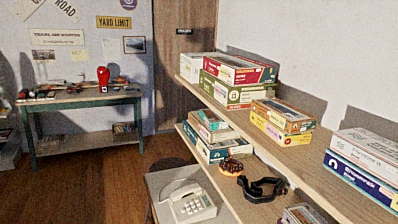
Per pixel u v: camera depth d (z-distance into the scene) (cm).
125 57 350.1
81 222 239.5
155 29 361.9
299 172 59.2
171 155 349.2
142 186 287.9
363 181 52.9
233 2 129.8
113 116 372.0
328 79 80.4
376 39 66.4
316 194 52.8
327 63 80.3
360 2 69.5
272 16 102.6
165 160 203.3
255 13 113.1
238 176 102.0
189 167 167.4
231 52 136.0
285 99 99.6
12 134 319.8
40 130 337.6
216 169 110.9
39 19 303.6
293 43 93.1
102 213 249.9
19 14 294.6
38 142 333.6
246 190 97.7
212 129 118.0
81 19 317.5
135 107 370.9
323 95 82.7
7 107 322.8
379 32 65.7
